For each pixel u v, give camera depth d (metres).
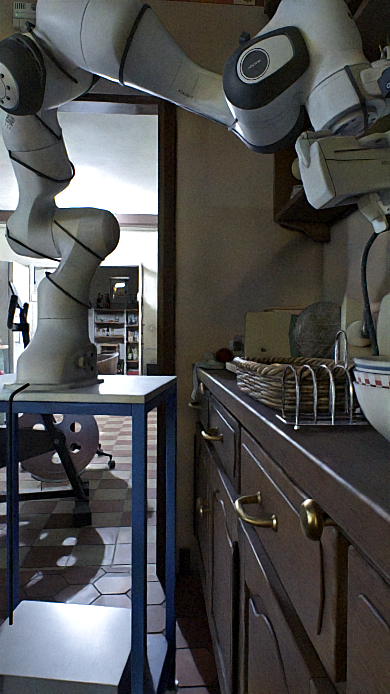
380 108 0.565
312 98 0.565
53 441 2.553
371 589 0.338
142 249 6.466
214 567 1.273
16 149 0.839
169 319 1.866
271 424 0.567
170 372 1.872
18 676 0.910
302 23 0.552
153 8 1.846
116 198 4.963
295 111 0.633
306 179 0.535
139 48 0.634
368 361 0.400
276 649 0.616
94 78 0.801
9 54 0.670
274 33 0.547
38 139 0.831
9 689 0.913
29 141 0.828
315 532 0.378
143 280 6.479
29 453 2.545
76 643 1.007
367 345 1.158
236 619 0.887
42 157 0.850
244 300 1.904
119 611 1.125
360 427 0.547
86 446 2.672
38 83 0.696
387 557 0.276
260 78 0.555
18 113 0.728
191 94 0.703
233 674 0.890
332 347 1.186
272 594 0.623
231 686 0.904
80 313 0.981
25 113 0.730
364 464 0.388
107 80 1.883
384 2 1.022
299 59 0.544
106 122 3.195
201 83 0.699
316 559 0.444
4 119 0.812
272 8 1.787
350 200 0.564
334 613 0.413
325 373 0.625
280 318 1.171
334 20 0.540
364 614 0.340
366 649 0.337
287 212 1.700
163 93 0.699
